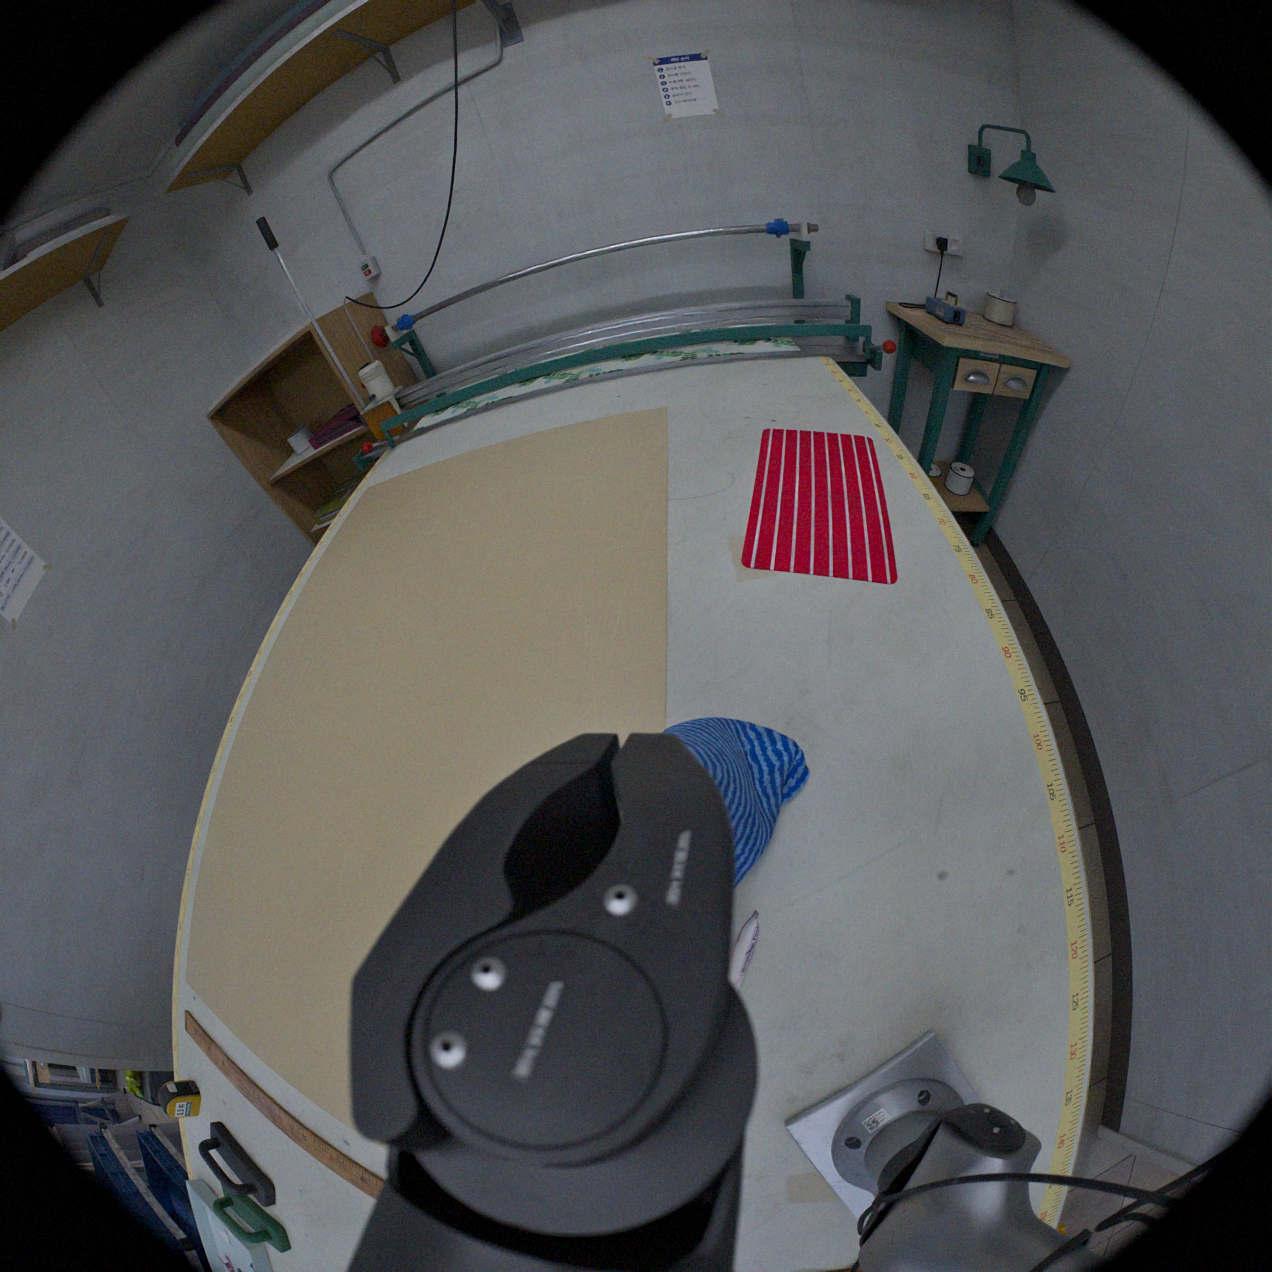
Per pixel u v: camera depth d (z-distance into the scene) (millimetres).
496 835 82
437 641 491
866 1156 113
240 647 1127
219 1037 201
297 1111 162
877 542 437
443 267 907
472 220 786
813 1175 126
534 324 1124
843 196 683
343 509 829
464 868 73
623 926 60
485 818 88
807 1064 191
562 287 1018
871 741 323
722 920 59
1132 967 395
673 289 1026
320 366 1106
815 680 367
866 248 812
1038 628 1090
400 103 382
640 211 805
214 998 235
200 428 851
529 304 1061
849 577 418
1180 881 350
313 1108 170
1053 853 220
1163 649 527
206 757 920
